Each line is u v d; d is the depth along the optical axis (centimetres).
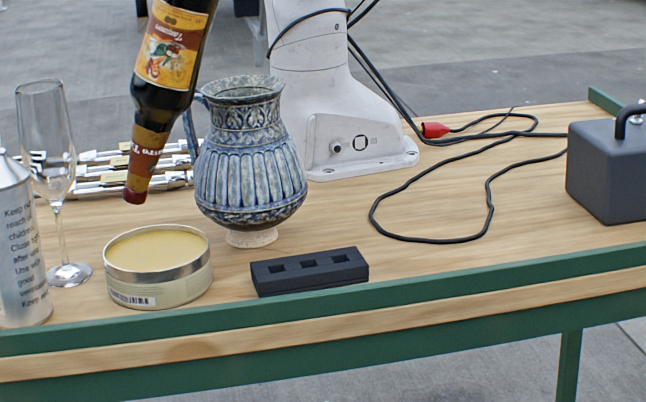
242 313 87.1
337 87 122.5
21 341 83.3
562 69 494.1
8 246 84.7
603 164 103.1
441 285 90.7
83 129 430.1
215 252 103.7
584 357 230.6
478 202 113.7
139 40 608.5
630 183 103.2
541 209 110.8
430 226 107.7
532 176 121.0
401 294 90.1
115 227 111.3
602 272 94.8
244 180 97.9
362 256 96.7
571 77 478.5
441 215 110.5
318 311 88.8
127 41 608.0
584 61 509.3
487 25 604.1
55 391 86.8
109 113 452.4
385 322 90.8
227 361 89.6
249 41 586.2
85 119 445.2
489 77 482.9
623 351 231.7
